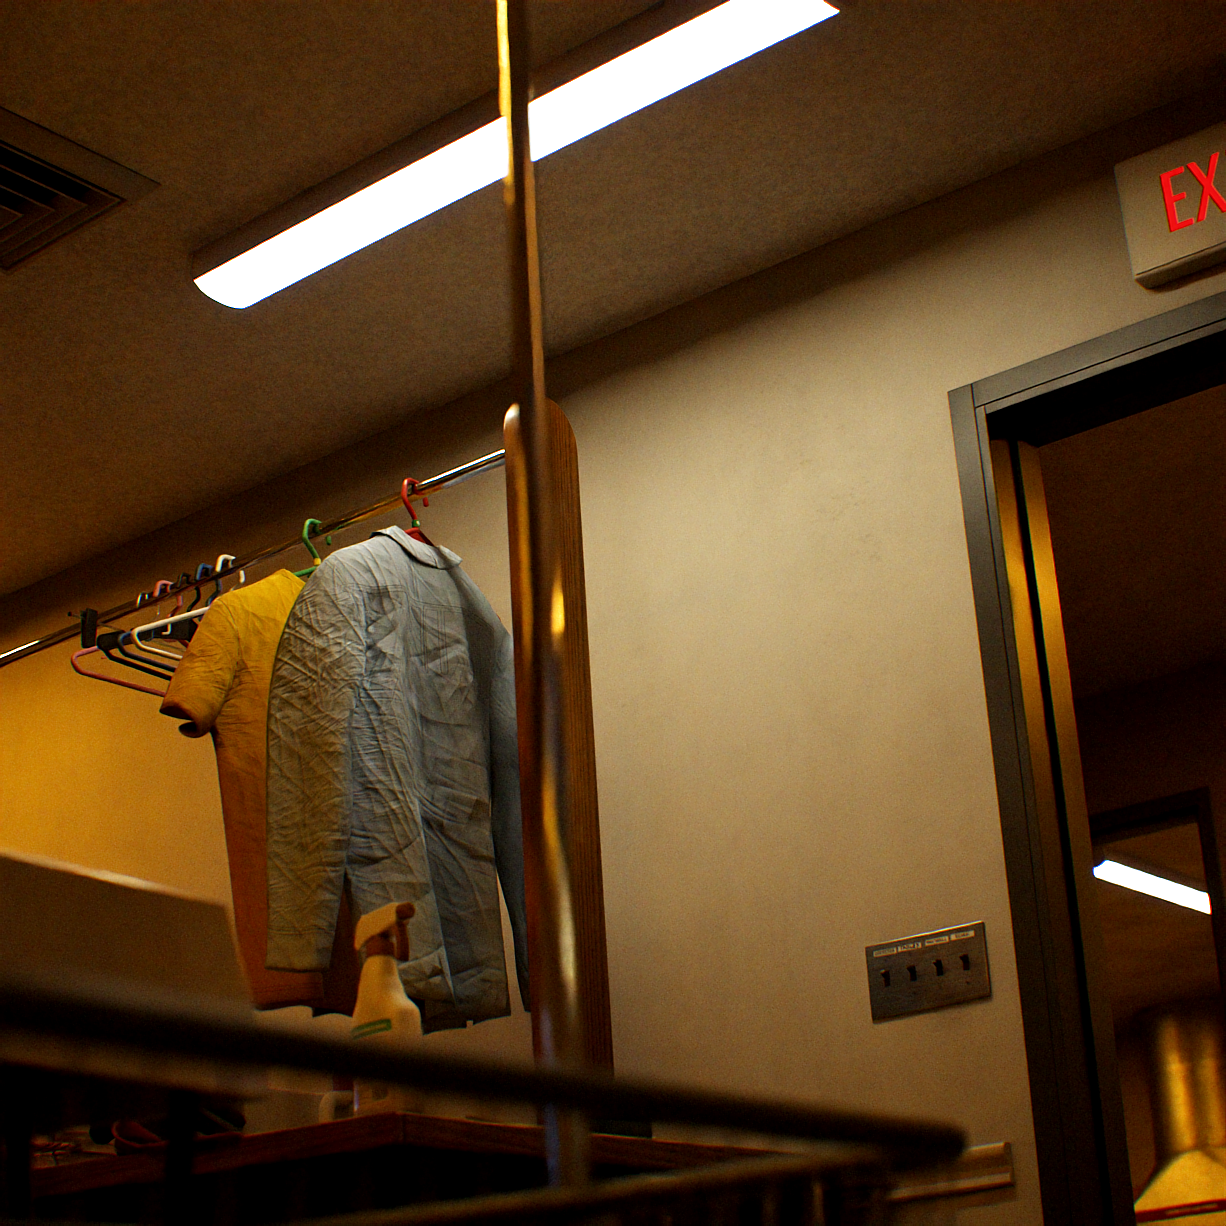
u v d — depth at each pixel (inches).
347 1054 28.86
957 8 125.97
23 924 55.11
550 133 130.69
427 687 134.18
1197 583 216.08
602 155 138.79
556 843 52.06
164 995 58.24
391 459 172.42
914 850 134.49
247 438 173.53
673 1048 141.91
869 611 140.98
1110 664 237.55
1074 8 126.39
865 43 128.87
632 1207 47.25
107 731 186.38
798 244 150.59
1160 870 325.47
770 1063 137.03
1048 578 139.43
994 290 141.02
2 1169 53.78
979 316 141.26
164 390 164.94
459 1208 49.85
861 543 142.67
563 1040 50.37
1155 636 229.98
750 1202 121.32
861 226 148.77
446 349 161.84
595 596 155.73
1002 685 132.98
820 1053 134.96
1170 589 217.19
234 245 143.46
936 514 139.61
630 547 154.84
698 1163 115.01
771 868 140.73
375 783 126.59
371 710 128.78
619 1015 145.28
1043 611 136.56
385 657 130.68
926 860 133.78
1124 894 342.69
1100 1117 125.10
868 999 133.83
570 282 153.72
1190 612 223.78
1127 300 134.61
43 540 189.58
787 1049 136.52
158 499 183.19
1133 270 132.77
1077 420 139.11
